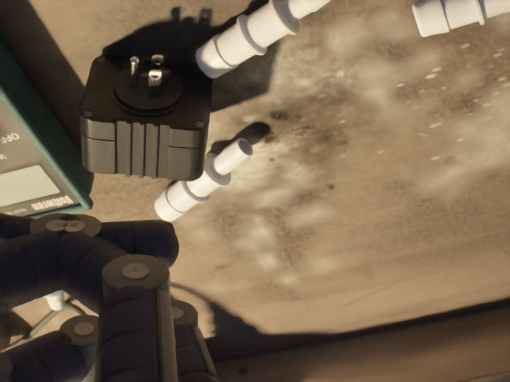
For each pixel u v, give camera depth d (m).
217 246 0.547
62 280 0.229
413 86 0.429
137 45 0.409
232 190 0.500
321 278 0.577
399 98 0.436
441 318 0.623
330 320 0.625
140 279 0.215
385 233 0.533
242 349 0.665
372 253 0.552
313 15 0.393
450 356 0.597
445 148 0.467
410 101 0.438
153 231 0.244
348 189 0.498
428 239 0.539
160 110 0.384
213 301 0.604
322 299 0.600
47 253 0.230
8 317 0.634
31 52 0.412
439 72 0.420
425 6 0.367
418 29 0.398
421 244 0.543
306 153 0.472
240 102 0.440
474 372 0.579
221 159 0.453
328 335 0.644
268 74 0.424
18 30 0.400
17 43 0.407
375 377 0.611
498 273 0.572
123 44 0.408
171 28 0.400
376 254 0.553
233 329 0.638
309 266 0.565
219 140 0.464
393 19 0.393
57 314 0.626
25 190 0.453
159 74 0.378
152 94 0.389
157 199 0.489
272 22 0.371
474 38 0.401
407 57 0.413
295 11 0.368
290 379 0.641
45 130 0.425
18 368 0.240
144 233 0.243
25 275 0.224
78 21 0.396
